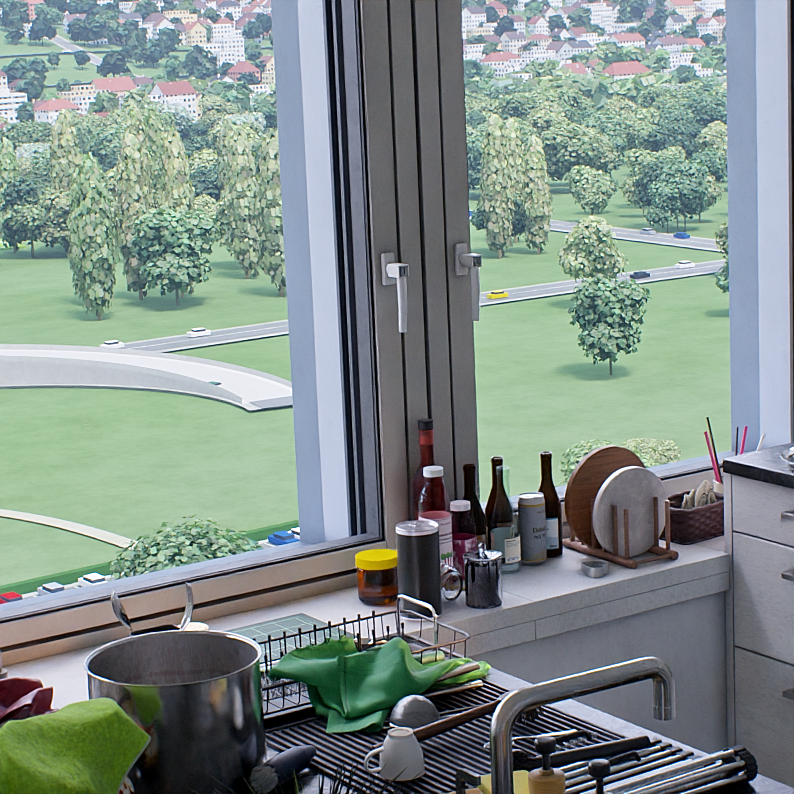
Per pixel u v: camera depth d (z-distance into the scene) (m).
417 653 3.201
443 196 4.395
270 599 4.282
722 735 4.603
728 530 4.508
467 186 4.418
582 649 4.343
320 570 4.342
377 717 2.907
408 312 4.376
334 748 2.844
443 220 4.394
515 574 4.426
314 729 2.932
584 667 4.353
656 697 2.412
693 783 2.635
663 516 4.539
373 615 3.206
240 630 4.114
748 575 4.476
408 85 4.300
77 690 3.810
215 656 2.876
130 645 2.859
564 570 4.440
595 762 2.159
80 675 3.894
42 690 3.671
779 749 4.474
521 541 4.483
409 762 2.717
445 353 4.443
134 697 2.670
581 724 2.897
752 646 4.498
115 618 4.089
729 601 4.539
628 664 2.380
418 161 4.352
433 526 4.129
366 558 4.237
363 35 4.226
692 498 4.669
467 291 4.455
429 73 4.325
